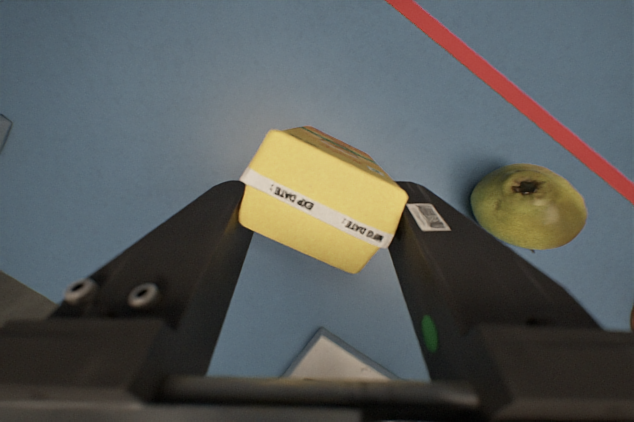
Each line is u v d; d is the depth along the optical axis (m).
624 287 0.235
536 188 0.156
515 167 0.173
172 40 0.208
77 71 0.215
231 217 0.088
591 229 0.226
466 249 0.074
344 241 0.094
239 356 0.260
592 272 0.233
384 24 0.202
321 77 0.210
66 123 0.223
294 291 0.245
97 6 0.206
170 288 0.064
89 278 0.067
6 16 0.209
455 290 0.062
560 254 0.231
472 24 0.200
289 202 0.088
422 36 0.203
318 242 0.095
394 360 0.256
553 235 0.158
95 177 0.231
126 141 0.224
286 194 0.087
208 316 0.070
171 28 0.207
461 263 0.070
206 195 0.101
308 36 0.205
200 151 0.224
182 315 0.057
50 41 0.211
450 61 0.205
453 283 0.064
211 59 0.210
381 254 0.236
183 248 0.076
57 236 0.242
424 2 0.198
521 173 0.164
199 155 0.225
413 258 0.080
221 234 0.081
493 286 0.064
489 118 0.212
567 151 0.215
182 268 0.069
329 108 0.214
